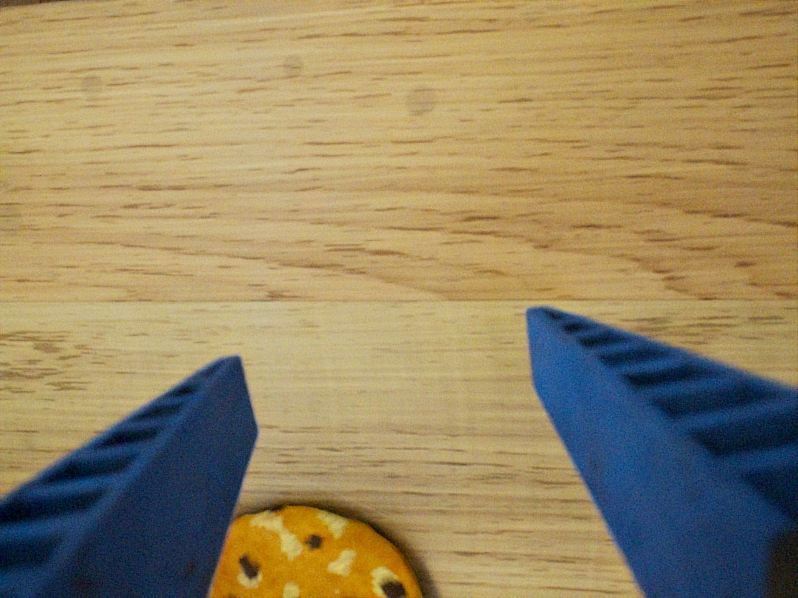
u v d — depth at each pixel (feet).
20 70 0.710
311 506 0.690
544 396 0.359
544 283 0.627
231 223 0.680
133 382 0.716
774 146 0.581
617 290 0.616
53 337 0.730
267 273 0.677
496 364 0.642
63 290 0.723
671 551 0.196
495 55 0.618
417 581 0.653
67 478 0.242
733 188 0.590
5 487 0.758
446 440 0.658
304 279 0.671
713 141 0.590
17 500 0.219
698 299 0.603
